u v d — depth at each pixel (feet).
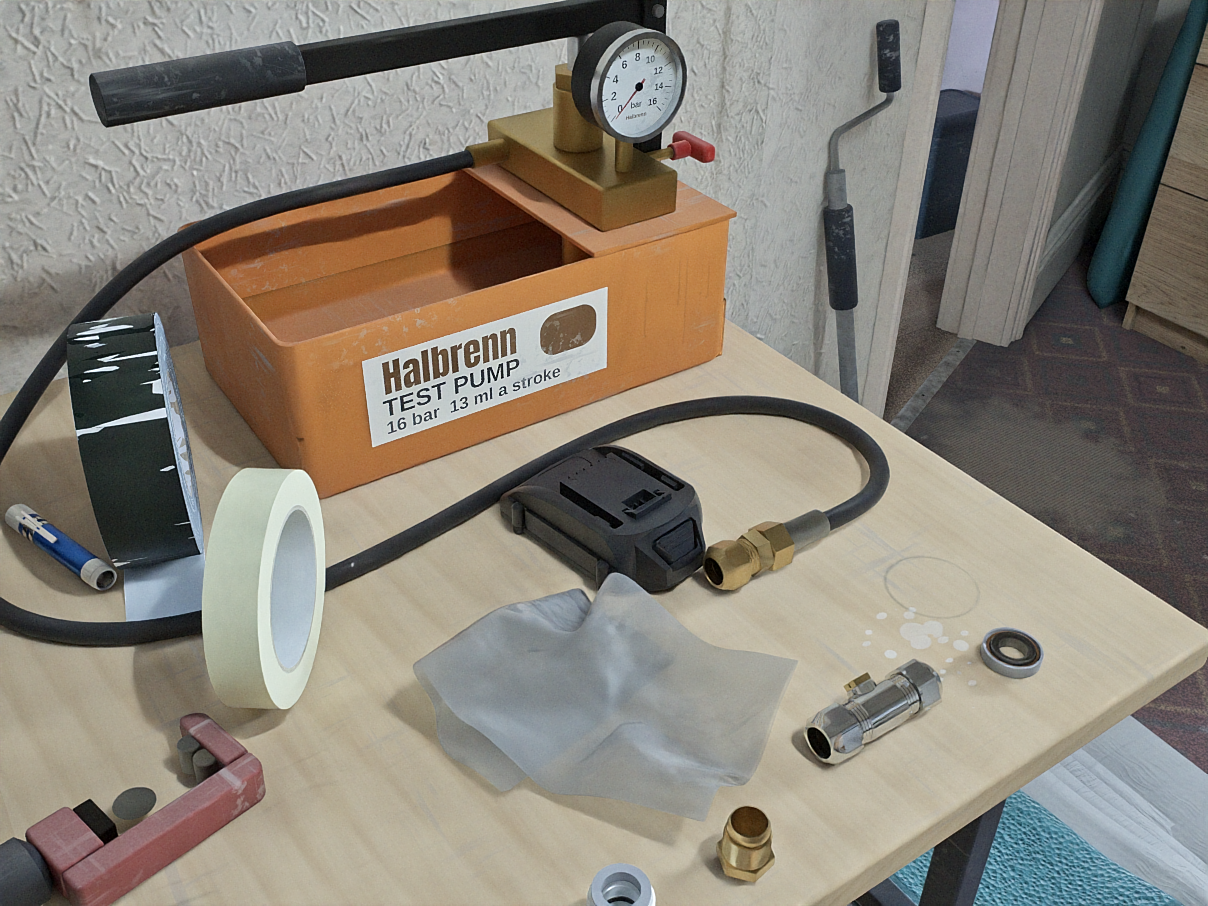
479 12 3.028
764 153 3.839
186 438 2.334
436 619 2.110
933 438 7.326
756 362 2.849
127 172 2.726
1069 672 2.017
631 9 2.572
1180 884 4.582
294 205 2.561
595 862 1.701
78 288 2.792
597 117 2.406
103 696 1.953
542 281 2.423
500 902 1.647
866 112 4.315
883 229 5.169
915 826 1.756
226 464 2.489
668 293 2.644
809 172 4.223
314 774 1.826
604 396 2.692
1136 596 2.175
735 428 2.616
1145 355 8.178
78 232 2.729
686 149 2.786
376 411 2.344
